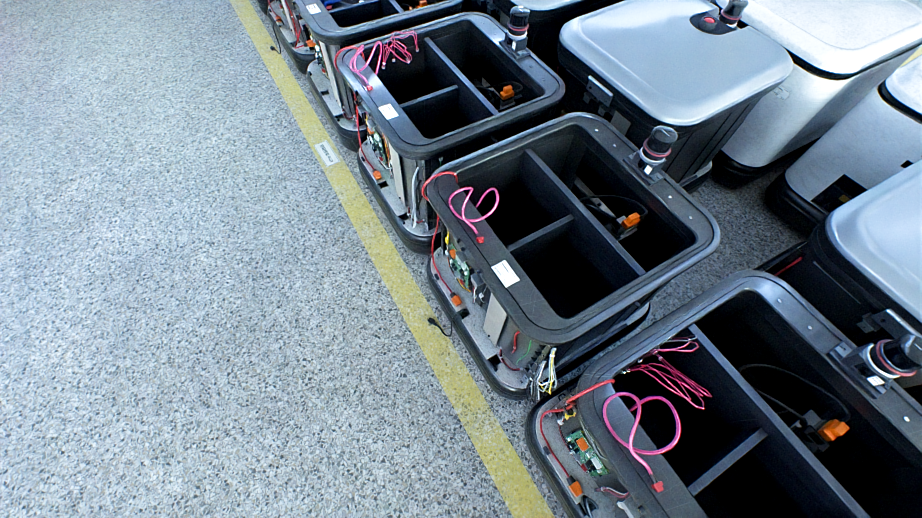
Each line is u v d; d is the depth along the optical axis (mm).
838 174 1369
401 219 1396
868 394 747
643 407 1082
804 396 908
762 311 860
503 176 1130
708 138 1311
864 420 811
